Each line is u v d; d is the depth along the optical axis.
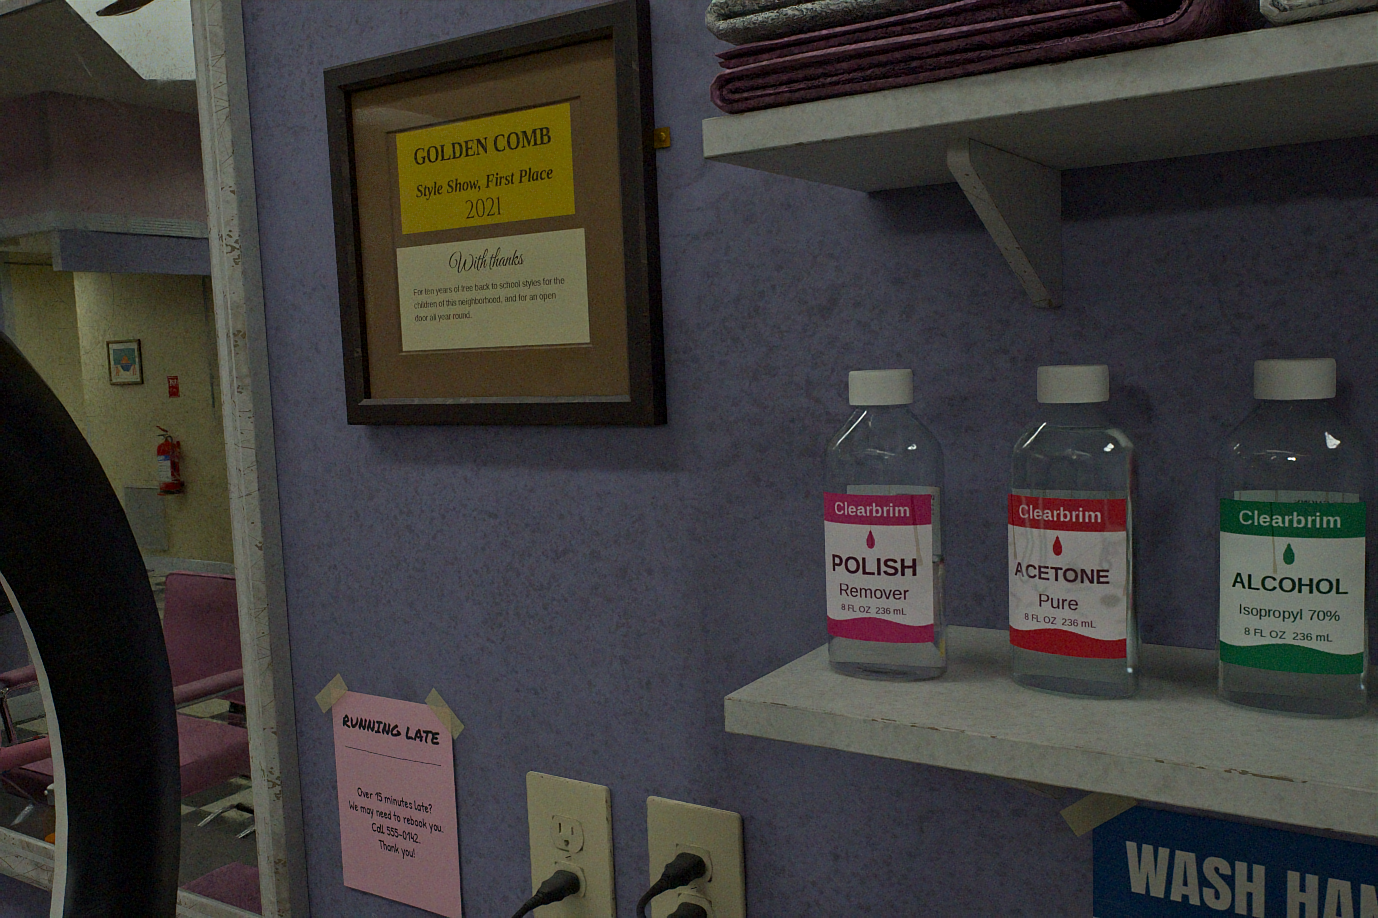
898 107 0.550
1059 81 0.510
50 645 0.425
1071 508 0.596
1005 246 0.646
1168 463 0.692
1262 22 0.623
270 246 1.091
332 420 1.071
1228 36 0.474
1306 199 0.640
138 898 0.449
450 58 0.925
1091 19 0.499
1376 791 0.474
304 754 1.142
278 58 1.059
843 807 0.832
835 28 0.558
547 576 0.955
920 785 0.799
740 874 0.879
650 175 0.852
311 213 1.057
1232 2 0.516
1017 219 0.639
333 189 1.009
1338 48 0.454
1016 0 0.518
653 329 0.859
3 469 0.382
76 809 0.439
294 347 1.088
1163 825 0.714
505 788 1.004
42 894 1.435
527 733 0.984
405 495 1.031
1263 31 0.467
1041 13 0.517
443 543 1.013
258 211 1.095
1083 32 0.519
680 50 0.838
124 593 0.446
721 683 0.876
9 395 0.383
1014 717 0.582
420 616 1.037
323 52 1.028
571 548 0.939
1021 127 0.553
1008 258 0.659
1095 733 0.554
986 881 0.781
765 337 0.826
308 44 1.037
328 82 0.999
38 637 0.424
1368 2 0.446
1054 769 0.543
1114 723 0.567
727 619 0.867
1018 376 0.734
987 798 0.774
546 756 0.976
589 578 0.932
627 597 0.914
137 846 0.449
